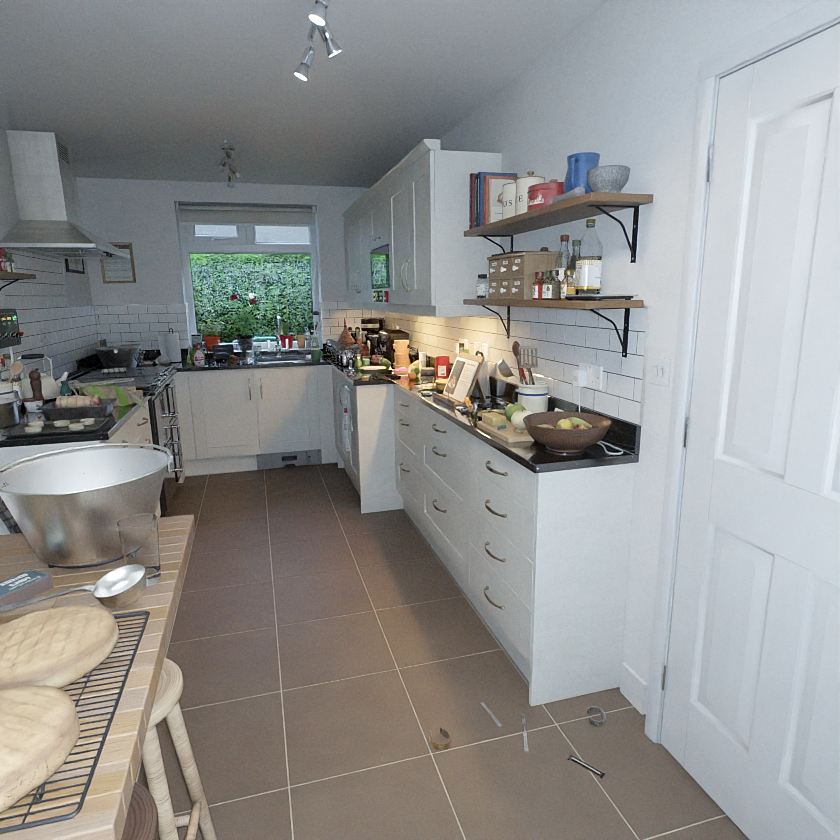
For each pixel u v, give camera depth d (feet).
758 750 4.882
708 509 5.232
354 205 14.774
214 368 15.012
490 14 6.593
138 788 3.148
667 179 5.634
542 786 5.656
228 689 7.119
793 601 4.449
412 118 10.447
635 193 6.108
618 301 5.972
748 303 4.665
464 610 8.815
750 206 4.608
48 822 1.895
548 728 6.407
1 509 7.261
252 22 6.700
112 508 3.588
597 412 6.987
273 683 7.217
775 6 4.388
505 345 9.466
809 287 4.137
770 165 4.380
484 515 7.748
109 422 8.392
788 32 4.096
